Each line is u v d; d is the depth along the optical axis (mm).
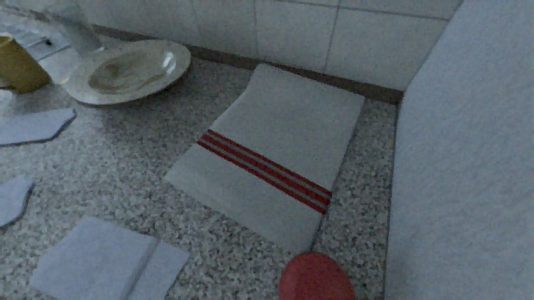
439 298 131
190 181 277
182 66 386
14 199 268
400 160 271
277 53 410
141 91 343
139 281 209
